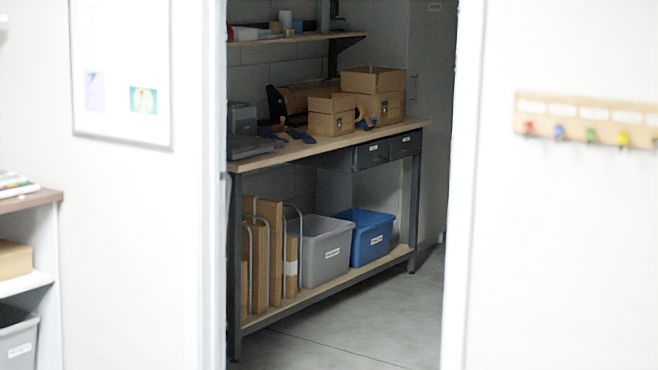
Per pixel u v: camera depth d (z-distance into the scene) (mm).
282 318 4821
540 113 2430
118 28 3210
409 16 5414
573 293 2480
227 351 4394
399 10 5440
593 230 2421
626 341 2422
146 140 3225
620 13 2294
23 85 3542
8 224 3683
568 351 2514
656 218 2328
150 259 3325
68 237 3545
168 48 3095
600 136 2354
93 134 3358
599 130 2353
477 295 2636
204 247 3195
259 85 5189
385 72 5015
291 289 4620
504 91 2492
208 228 3198
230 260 4171
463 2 2501
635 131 2305
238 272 4184
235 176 4075
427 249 6066
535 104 2433
